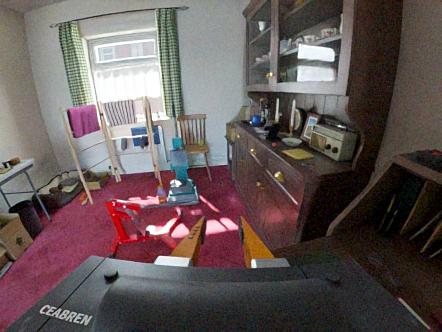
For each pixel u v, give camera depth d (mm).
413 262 396
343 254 472
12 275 952
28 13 1502
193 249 107
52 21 1646
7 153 1512
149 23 1933
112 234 1506
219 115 2615
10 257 1064
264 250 106
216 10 2014
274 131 1185
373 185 499
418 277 350
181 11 1953
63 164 2459
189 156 2798
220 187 2283
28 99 1819
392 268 397
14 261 1072
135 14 1865
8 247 1026
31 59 1764
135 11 1772
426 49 457
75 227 1556
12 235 1089
